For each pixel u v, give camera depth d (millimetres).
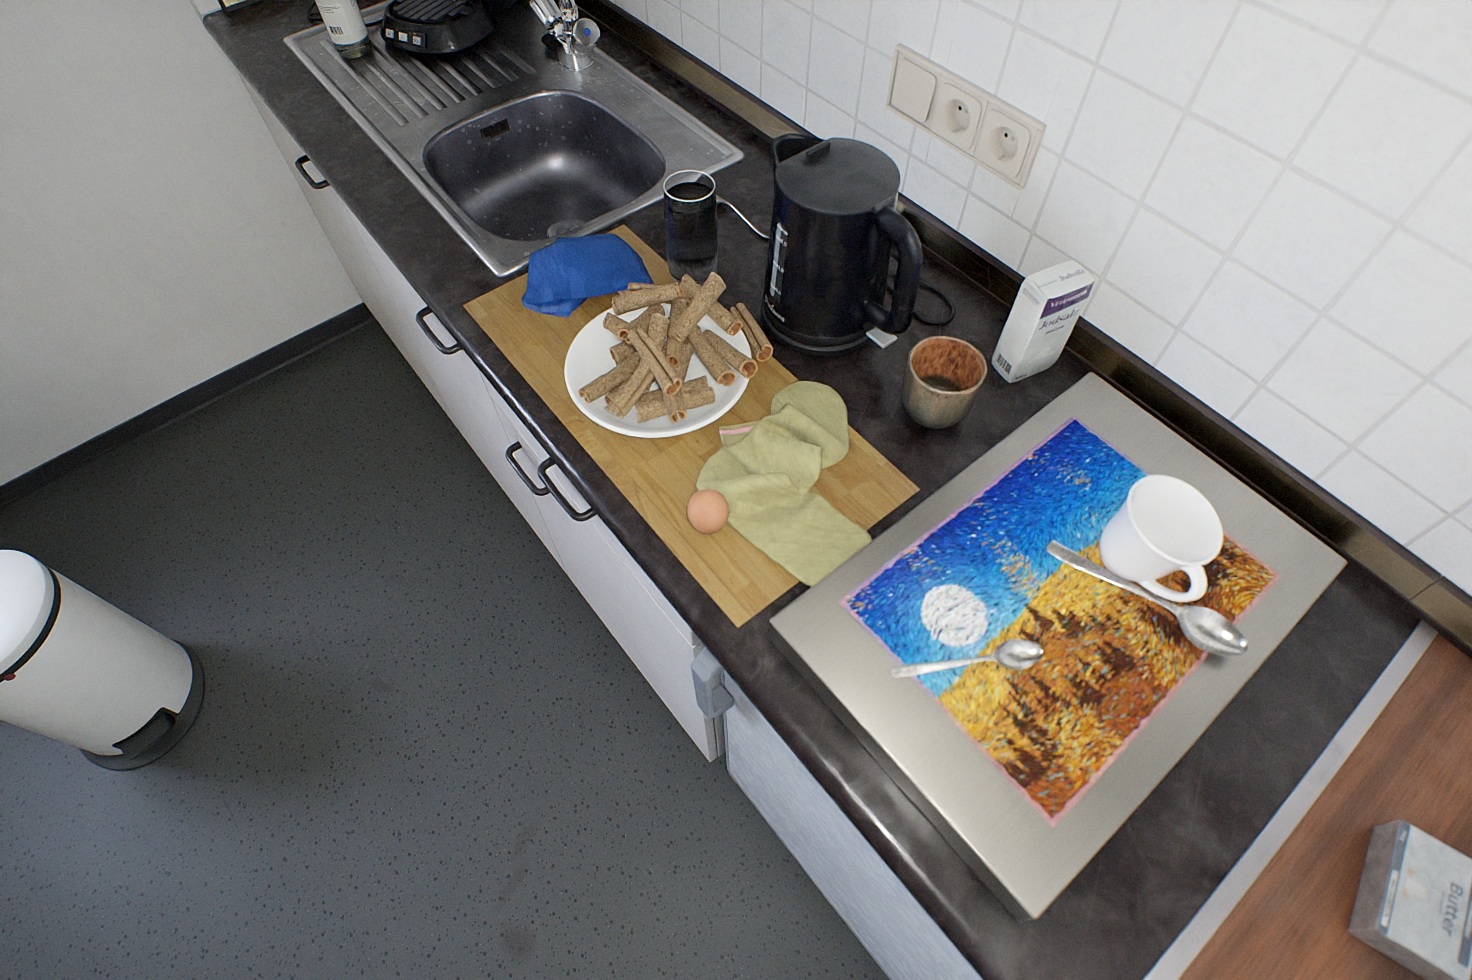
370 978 1295
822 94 1052
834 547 783
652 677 1388
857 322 892
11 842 1409
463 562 1738
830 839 971
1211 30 629
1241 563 725
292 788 1469
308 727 1534
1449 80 521
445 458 1897
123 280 1672
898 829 641
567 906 1357
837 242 791
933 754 632
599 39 1353
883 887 872
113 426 1877
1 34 1269
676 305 908
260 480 1866
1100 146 770
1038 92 792
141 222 1619
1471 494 658
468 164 1273
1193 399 836
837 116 1053
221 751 1507
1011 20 771
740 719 1014
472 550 1755
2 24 1261
